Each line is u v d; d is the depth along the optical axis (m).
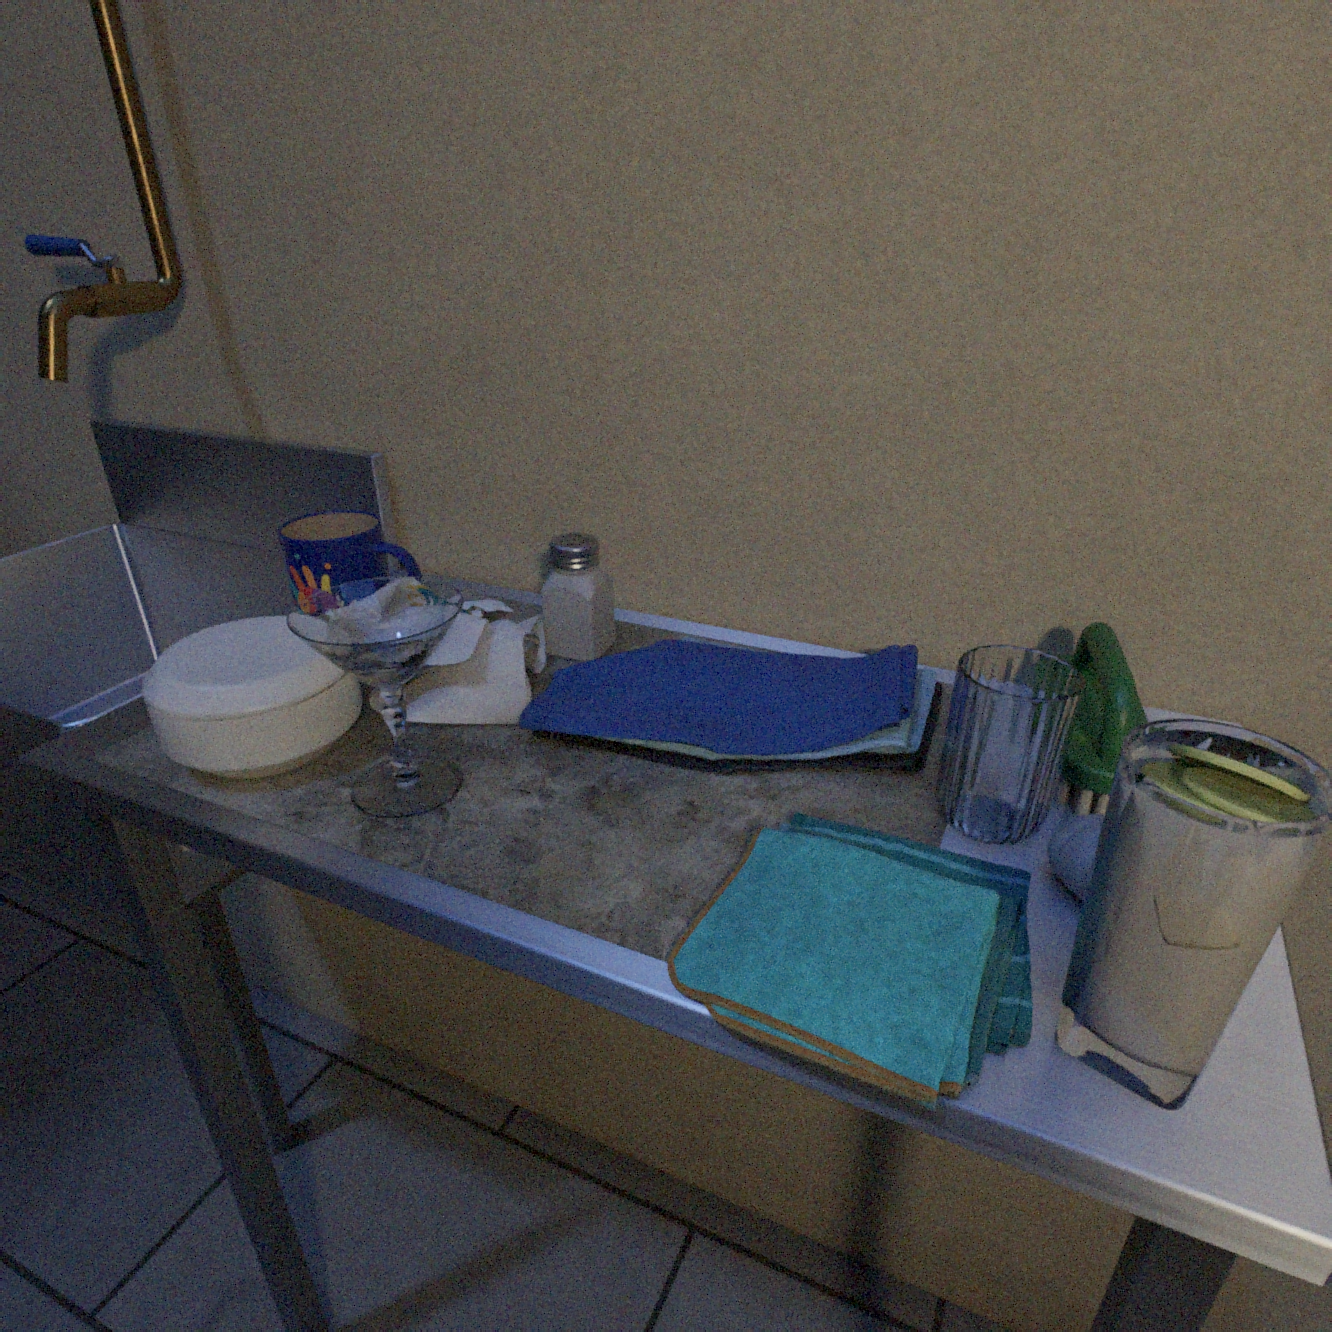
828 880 0.457
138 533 1.054
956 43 0.535
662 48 0.607
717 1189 1.150
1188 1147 0.344
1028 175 0.547
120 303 0.800
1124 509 0.603
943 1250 1.008
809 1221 1.094
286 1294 0.900
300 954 1.368
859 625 0.725
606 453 0.760
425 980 1.243
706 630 0.774
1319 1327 0.824
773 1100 1.026
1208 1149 0.343
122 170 0.859
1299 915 0.669
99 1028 1.405
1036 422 0.604
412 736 0.619
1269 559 0.579
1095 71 0.513
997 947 0.423
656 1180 1.176
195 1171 1.192
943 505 0.655
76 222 0.915
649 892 0.474
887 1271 1.069
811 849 0.475
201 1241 1.111
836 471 0.679
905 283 0.603
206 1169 1.195
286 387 0.886
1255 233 0.512
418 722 0.636
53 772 0.587
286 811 0.542
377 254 0.775
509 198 0.700
